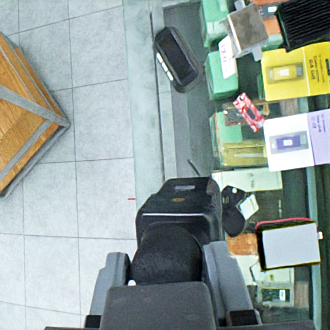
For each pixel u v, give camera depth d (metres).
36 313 1.528
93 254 1.425
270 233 0.396
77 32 1.566
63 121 1.425
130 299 0.088
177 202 0.187
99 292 0.137
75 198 1.492
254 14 0.412
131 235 1.353
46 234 1.544
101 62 1.493
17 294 1.587
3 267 1.641
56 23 1.627
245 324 0.094
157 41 0.478
